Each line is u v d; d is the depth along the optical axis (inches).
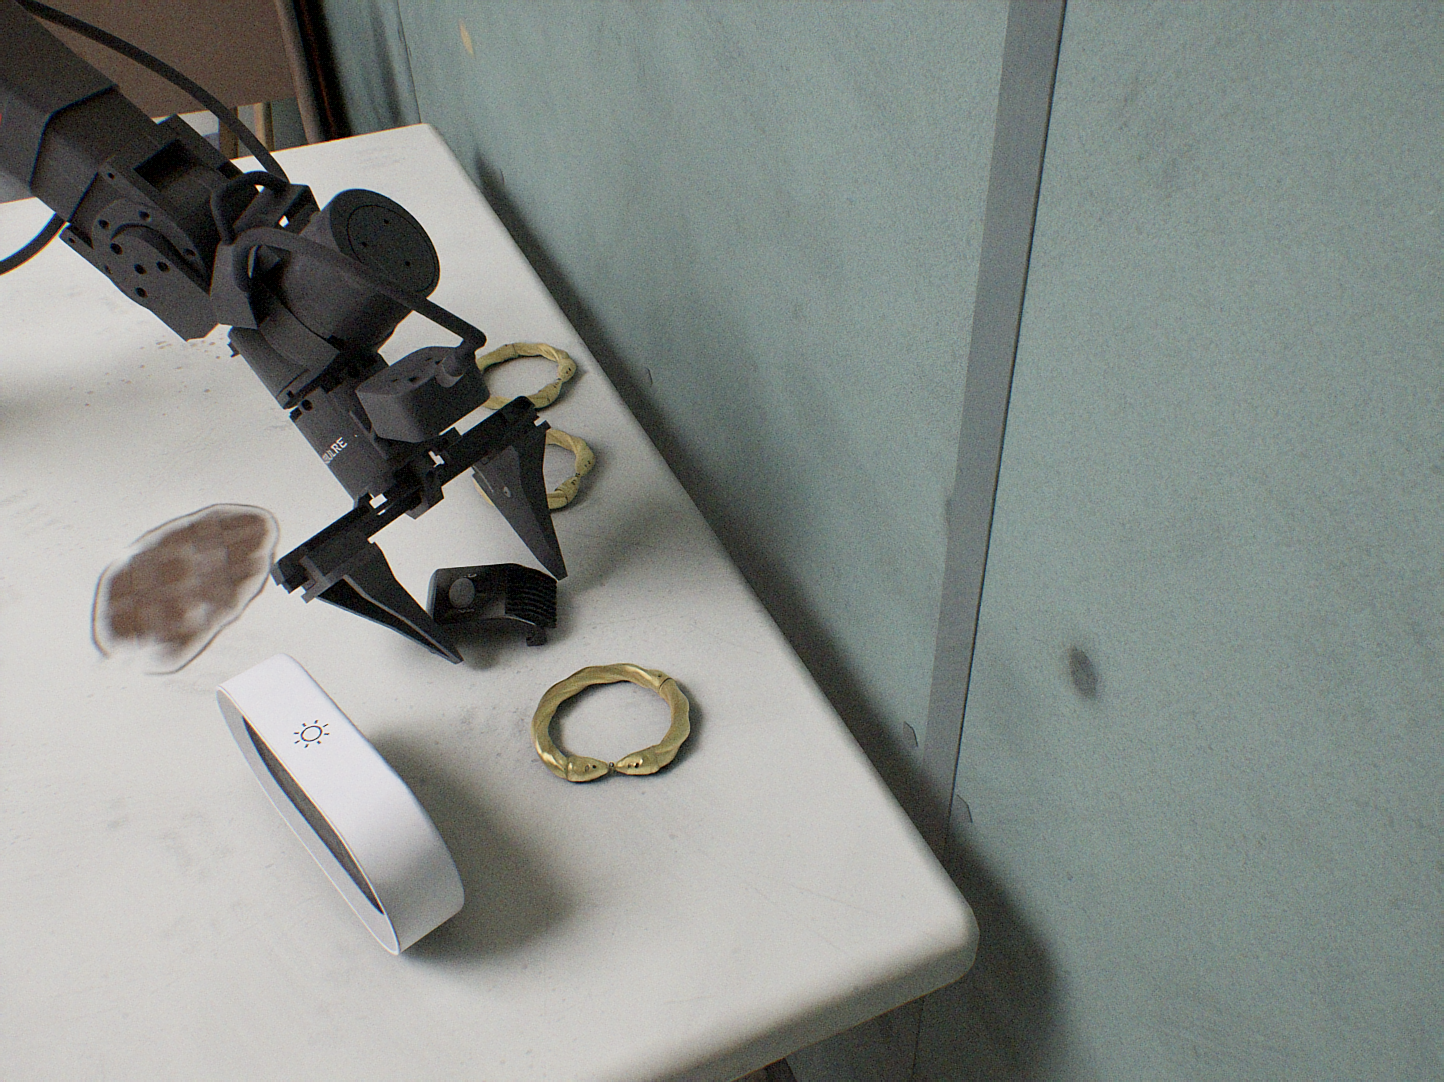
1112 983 20.83
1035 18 15.44
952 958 21.25
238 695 21.33
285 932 21.43
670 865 22.22
